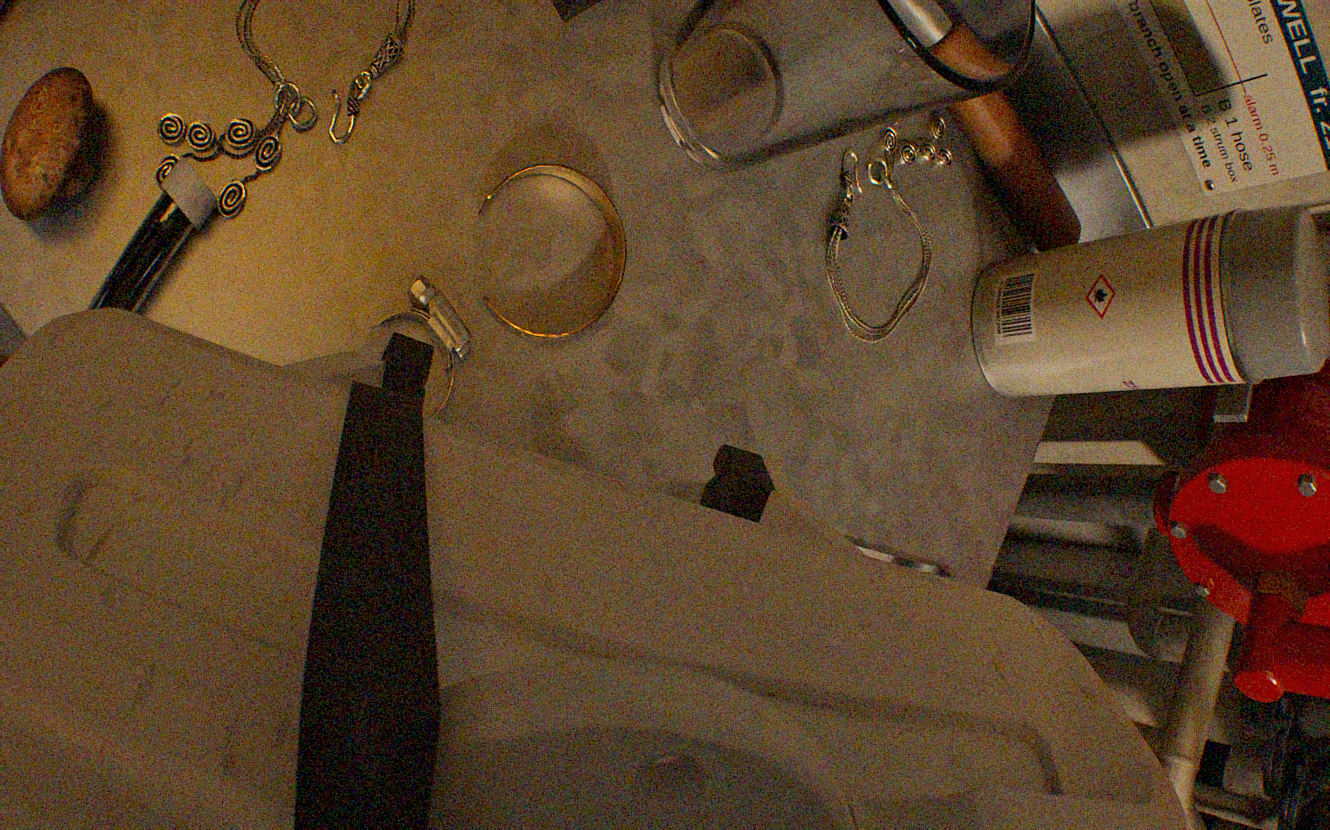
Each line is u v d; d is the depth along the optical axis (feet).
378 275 0.886
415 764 0.193
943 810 0.246
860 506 1.183
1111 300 1.014
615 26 1.020
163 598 0.228
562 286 0.985
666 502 0.410
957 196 1.295
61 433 0.249
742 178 1.101
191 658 0.205
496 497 0.352
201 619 0.221
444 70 0.919
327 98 0.855
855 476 1.179
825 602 0.387
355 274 0.873
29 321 0.687
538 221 0.972
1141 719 2.670
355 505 0.271
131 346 0.318
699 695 0.223
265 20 0.816
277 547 0.273
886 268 1.215
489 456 0.377
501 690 0.216
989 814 0.236
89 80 0.713
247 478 0.287
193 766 0.179
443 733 0.207
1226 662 1.983
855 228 1.189
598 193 0.978
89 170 0.700
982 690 0.371
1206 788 2.963
